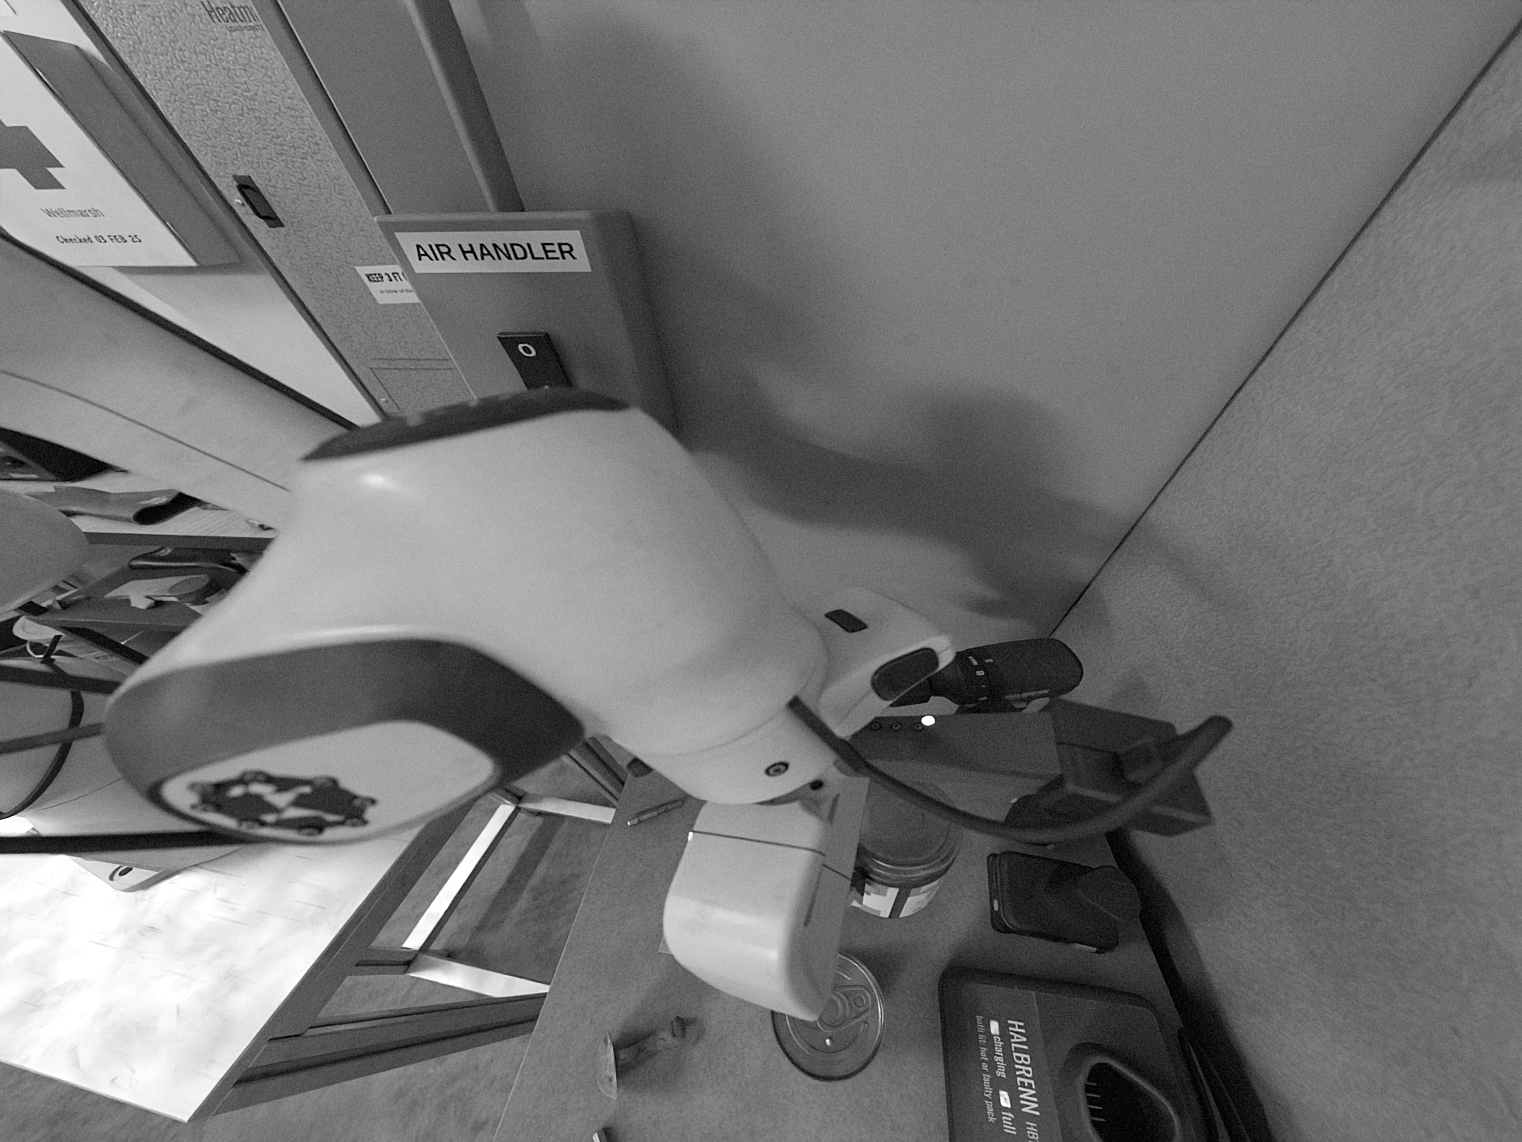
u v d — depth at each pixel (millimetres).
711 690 142
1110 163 262
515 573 104
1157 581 432
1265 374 337
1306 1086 282
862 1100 321
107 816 358
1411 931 238
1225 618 358
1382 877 251
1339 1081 266
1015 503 453
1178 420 376
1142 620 449
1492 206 224
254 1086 334
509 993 878
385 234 264
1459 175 237
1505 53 223
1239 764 339
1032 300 318
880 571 543
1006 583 544
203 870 413
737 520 144
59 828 356
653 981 371
